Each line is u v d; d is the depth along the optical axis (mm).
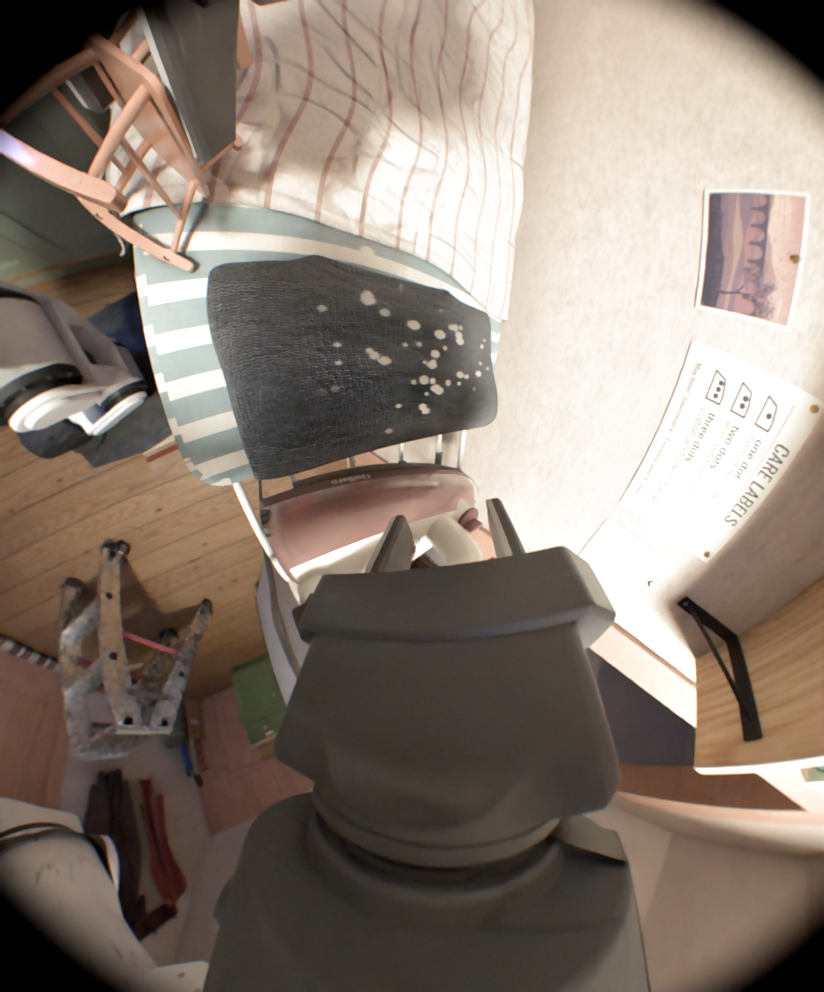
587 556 259
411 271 106
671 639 152
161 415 299
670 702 129
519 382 258
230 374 60
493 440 335
